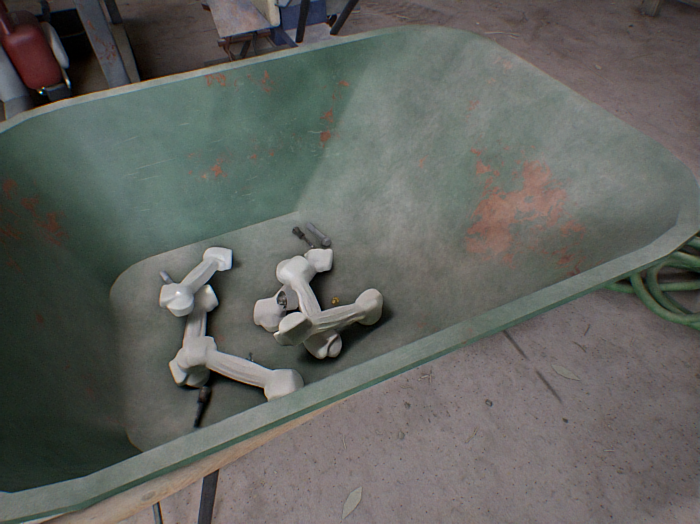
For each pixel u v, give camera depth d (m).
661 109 1.745
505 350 1.083
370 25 2.373
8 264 0.628
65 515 0.590
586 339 1.094
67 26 1.854
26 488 0.376
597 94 1.835
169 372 0.728
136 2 2.737
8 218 0.685
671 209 0.549
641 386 1.010
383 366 0.416
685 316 1.051
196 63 2.157
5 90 1.261
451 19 2.385
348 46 0.881
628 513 0.846
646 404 0.983
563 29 2.254
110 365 0.707
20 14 1.298
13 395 0.514
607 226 0.604
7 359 0.535
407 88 0.909
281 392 0.655
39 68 1.301
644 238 0.542
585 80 1.913
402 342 0.738
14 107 1.241
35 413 0.527
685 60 1.998
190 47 2.279
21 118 0.736
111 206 0.824
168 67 2.141
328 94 0.896
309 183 0.937
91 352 0.683
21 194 0.724
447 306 0.729
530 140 0.730
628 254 0.495
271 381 0.668
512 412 0.983
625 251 0.540
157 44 2.319
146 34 2.410
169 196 0.854
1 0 1.323
